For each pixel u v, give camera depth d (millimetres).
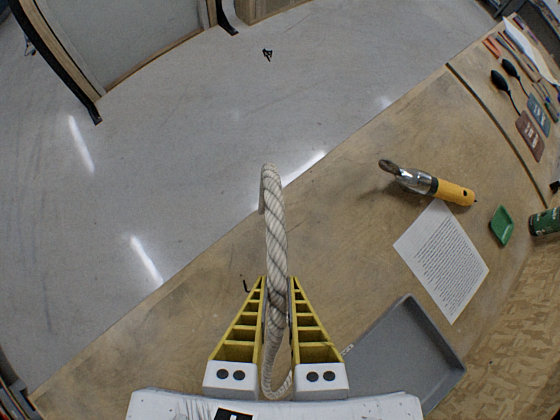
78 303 1190
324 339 106
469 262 504
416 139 556
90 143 1393
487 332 472
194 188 1386
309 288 470
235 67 1572
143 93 1489
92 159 1373
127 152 1399
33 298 1150
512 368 315
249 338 113
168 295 447
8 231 1212
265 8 1586
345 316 463
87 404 370
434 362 448
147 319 433
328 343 101
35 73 1484
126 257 1277
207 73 1549
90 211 1308
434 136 564
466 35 1942
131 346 417
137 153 1402
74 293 1199
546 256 455
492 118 617
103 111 1444
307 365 90
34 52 1509
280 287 142
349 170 525
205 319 443
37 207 1275
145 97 1483
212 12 1517
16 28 1639
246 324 122
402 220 512
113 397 385
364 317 465
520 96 658
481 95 621
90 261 1250
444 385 423
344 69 1637
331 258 485
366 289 477
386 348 451
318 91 1577
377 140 546
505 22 804
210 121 1476
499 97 633
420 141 556
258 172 1432
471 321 475
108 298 1219
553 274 388
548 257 444
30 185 1298
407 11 1895
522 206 553
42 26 723
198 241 1330
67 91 1461
